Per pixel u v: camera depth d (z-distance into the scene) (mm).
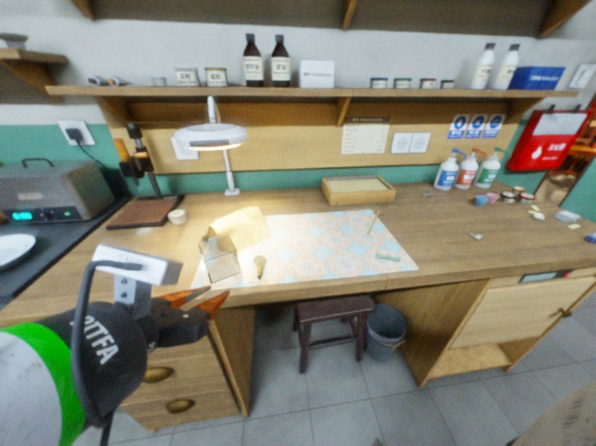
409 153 1033
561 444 123
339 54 808
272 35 753
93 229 765
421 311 1050
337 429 977
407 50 831
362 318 1035
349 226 779
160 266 220
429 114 950
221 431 967
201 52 751
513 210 893
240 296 532
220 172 977
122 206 916
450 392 1098
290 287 546
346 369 1182
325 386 1115
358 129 940
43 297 514
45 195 714
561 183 3461
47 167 741
